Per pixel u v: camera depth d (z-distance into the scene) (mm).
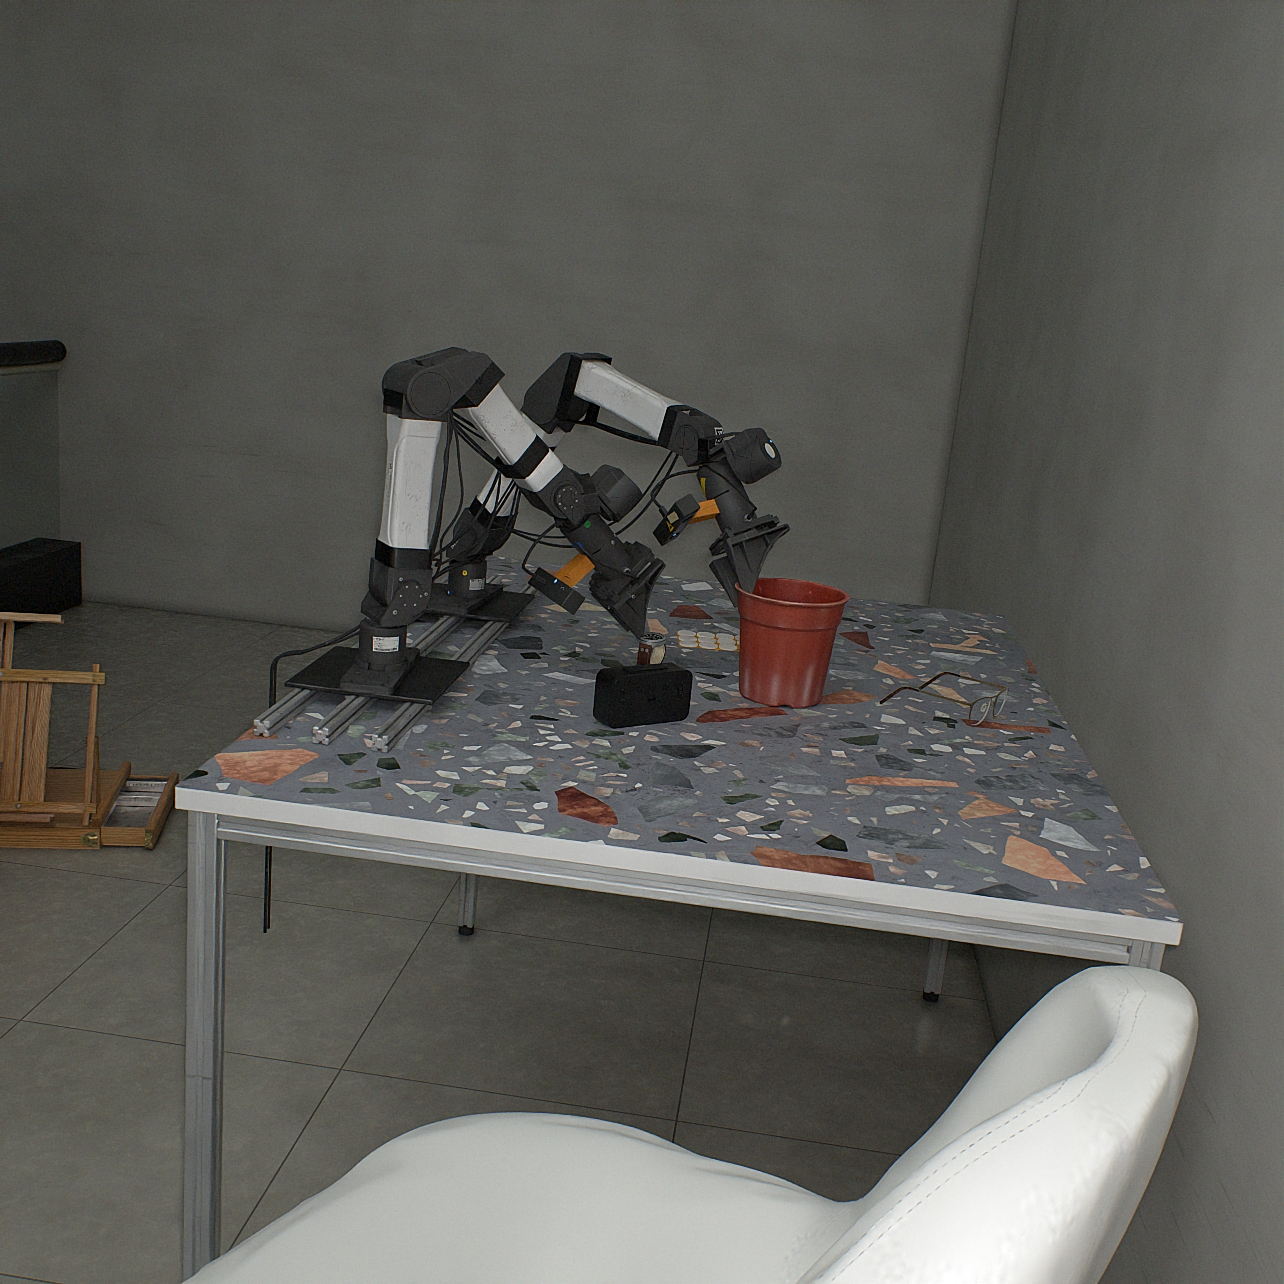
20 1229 1985
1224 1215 1430
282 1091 2368
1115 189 2594
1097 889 1437
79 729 3991
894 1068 2621
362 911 3047
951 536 4532
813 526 4970
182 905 2996
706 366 4880
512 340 4941
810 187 4695
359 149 4846
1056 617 2663
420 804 1491
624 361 4911
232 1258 1175
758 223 4743
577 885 1457
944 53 4544
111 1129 2225
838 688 2092
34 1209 2028
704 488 2031
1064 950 1408
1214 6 2043
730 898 1441
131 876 3108
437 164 4826
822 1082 2552
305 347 5038
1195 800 1687
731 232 4761
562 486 1896
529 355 4947
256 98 4847
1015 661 2359
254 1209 2072
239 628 5199
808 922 3201
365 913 3039
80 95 4919
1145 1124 716
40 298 5115
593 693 1949
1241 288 1749
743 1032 2698
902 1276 638
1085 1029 856
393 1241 1195
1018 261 3754
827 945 3095
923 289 4729
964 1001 2902
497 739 1720
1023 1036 940
